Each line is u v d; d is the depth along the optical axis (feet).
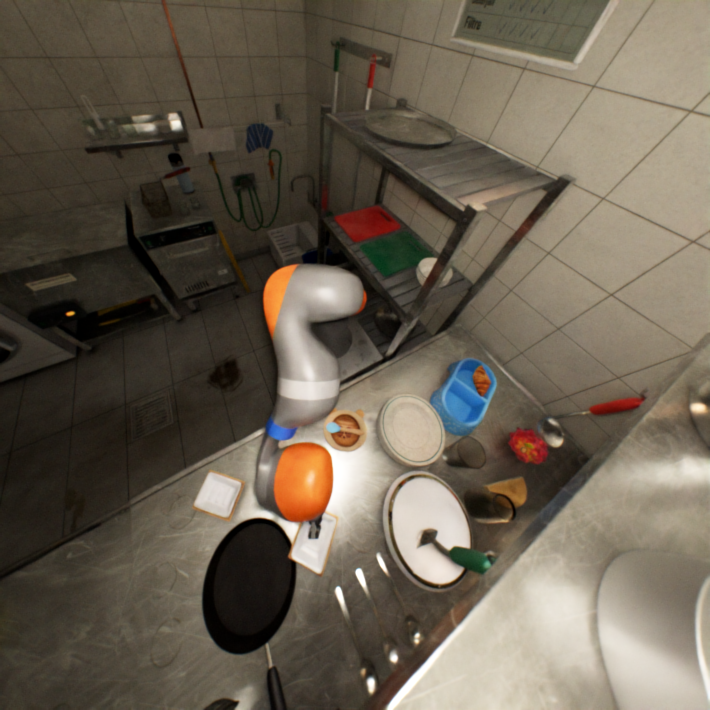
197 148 5.178
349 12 4.050
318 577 2.259
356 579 2.268
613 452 1.112
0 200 4.879
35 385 5.750
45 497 4.573
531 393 3.485
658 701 0.620
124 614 2.098
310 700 1.869
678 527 0.961
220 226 7.482
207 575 2.138
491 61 2.597
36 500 4.540
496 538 2.505
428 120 3.212
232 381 6.108
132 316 6.532
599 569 0.873
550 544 0.906
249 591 2.170
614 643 0.731
